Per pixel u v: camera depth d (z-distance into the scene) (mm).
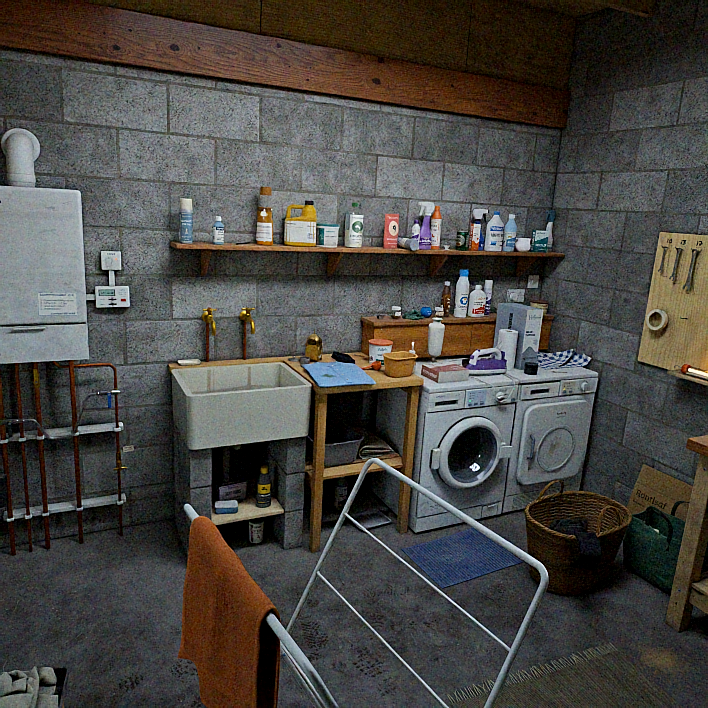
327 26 3023
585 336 3739
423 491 1488
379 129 3282
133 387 3029
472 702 2172
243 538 3144
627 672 2360
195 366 3067
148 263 2920
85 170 2707
